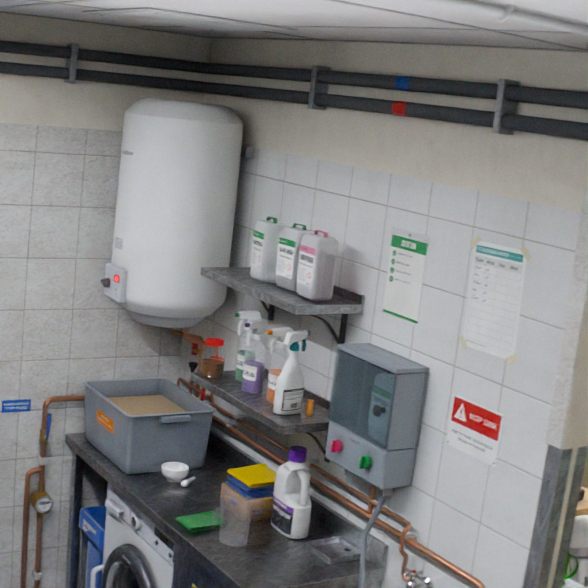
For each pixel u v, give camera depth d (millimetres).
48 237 4045
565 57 2685
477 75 2963
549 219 2741
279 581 3139
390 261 3295
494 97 2839
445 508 3081
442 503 3092
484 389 2948
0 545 4187
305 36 3511
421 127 3170
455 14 2153
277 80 3836
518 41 2623
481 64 2949
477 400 2971
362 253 3417
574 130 2592
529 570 2791
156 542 3636
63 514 4317
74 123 4007
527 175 2806
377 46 3345
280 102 3820
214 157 3787
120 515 3897
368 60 3384
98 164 4096
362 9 2301
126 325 4304
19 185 3939
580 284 2646
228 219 3915
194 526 3440
